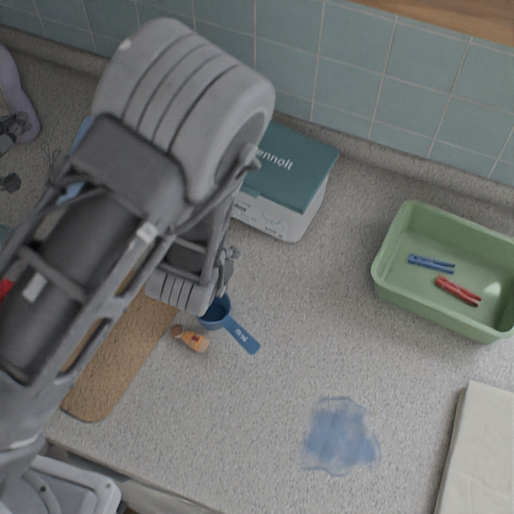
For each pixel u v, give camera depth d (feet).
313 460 3.090
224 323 3.250
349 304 3.450
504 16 2.015
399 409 3.203
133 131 1.480
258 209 3.456
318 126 3.767
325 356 3.321
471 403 3.121
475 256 3.549
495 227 3.669
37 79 4.120
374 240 3.624
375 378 3.272
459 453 3.018
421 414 3.193
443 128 3.438
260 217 3.508
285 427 3.158
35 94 4.065
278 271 3.533
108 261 1.531
